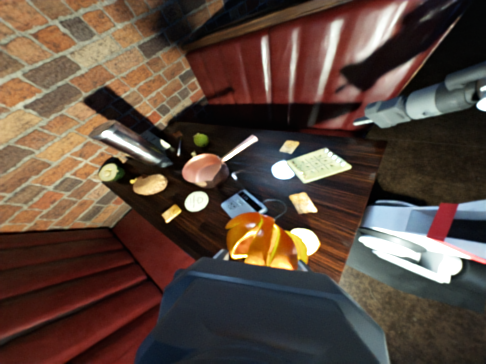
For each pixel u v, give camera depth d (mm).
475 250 236
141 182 578
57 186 695
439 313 631
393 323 653
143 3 664
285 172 483
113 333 428
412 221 350
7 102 506
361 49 511
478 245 237
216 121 1364
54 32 520
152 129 933
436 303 649
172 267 690
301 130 960
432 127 1122
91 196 823
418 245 353
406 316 653
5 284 438
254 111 1010
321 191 410
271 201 438
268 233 143
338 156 457
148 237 837
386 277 637
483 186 830
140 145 521
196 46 811
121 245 824
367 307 702
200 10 862
